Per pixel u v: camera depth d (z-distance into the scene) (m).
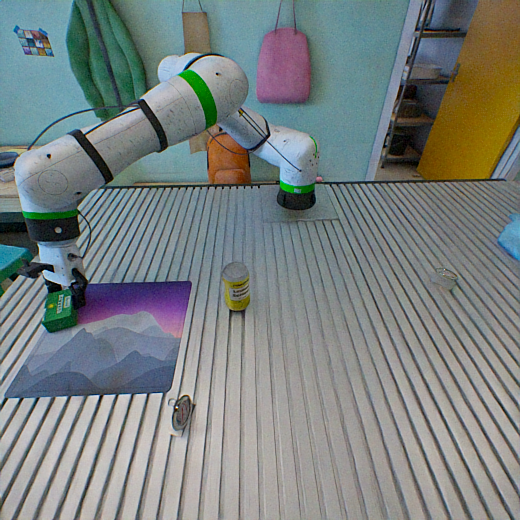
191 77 0.608
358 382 0.596
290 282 0.816
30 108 1.911
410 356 0.640
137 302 0.761
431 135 3.153
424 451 0.505
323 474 0.479
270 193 1.191
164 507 0.448
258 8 1.603
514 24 2.133
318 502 0.452
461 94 2.688
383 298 0.785
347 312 0.734
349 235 0.984
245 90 0.676
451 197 1.190
